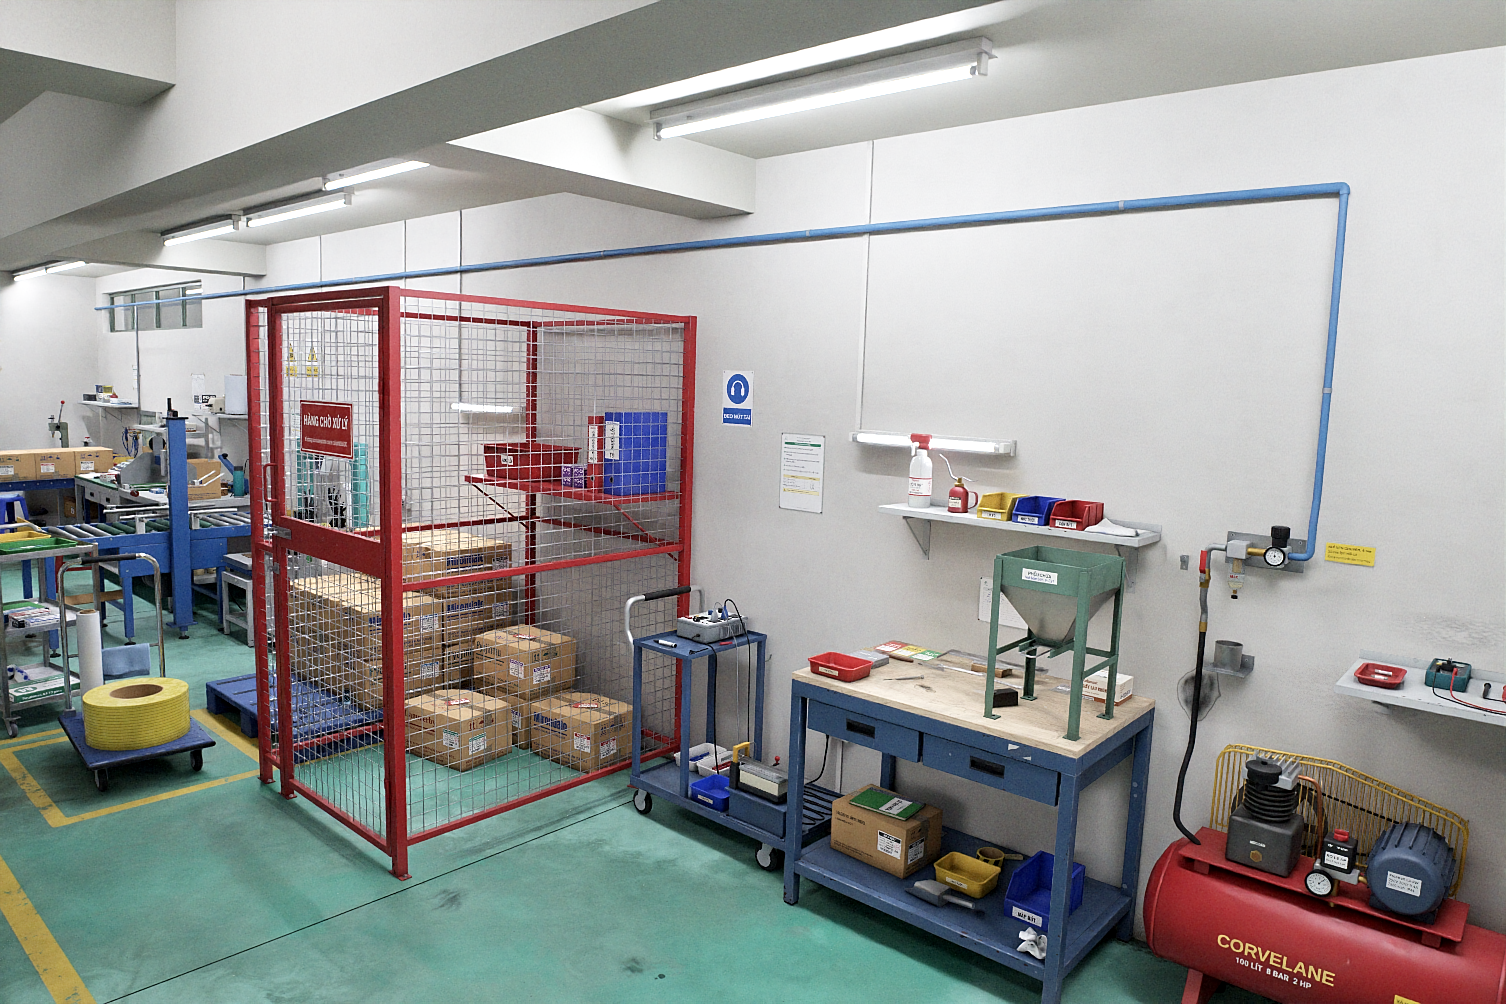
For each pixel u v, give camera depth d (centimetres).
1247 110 269.6
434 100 168.2
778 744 402.5
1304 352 264.7
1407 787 254.6
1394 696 226.6
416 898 318.2
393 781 327.0
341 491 643.7
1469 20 215.9
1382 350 252.2
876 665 322.4
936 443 334.3
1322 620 266.1
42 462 806.2
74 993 259.4
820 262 371.7
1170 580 293.2
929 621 350.6
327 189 430.3
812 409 379.1
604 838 366.1
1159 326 290.2
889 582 360.9
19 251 403.5
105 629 625.9
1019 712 281.8
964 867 315.2
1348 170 254.3
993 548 331.8
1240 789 274.9
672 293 425.6
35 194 324.3
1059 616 264.9
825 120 328.0
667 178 354.4
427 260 554.9
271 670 508.4
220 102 213.6
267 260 698.0
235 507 705.1
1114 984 282.5
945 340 338.6
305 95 186.0
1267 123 266.4
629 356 446.7
